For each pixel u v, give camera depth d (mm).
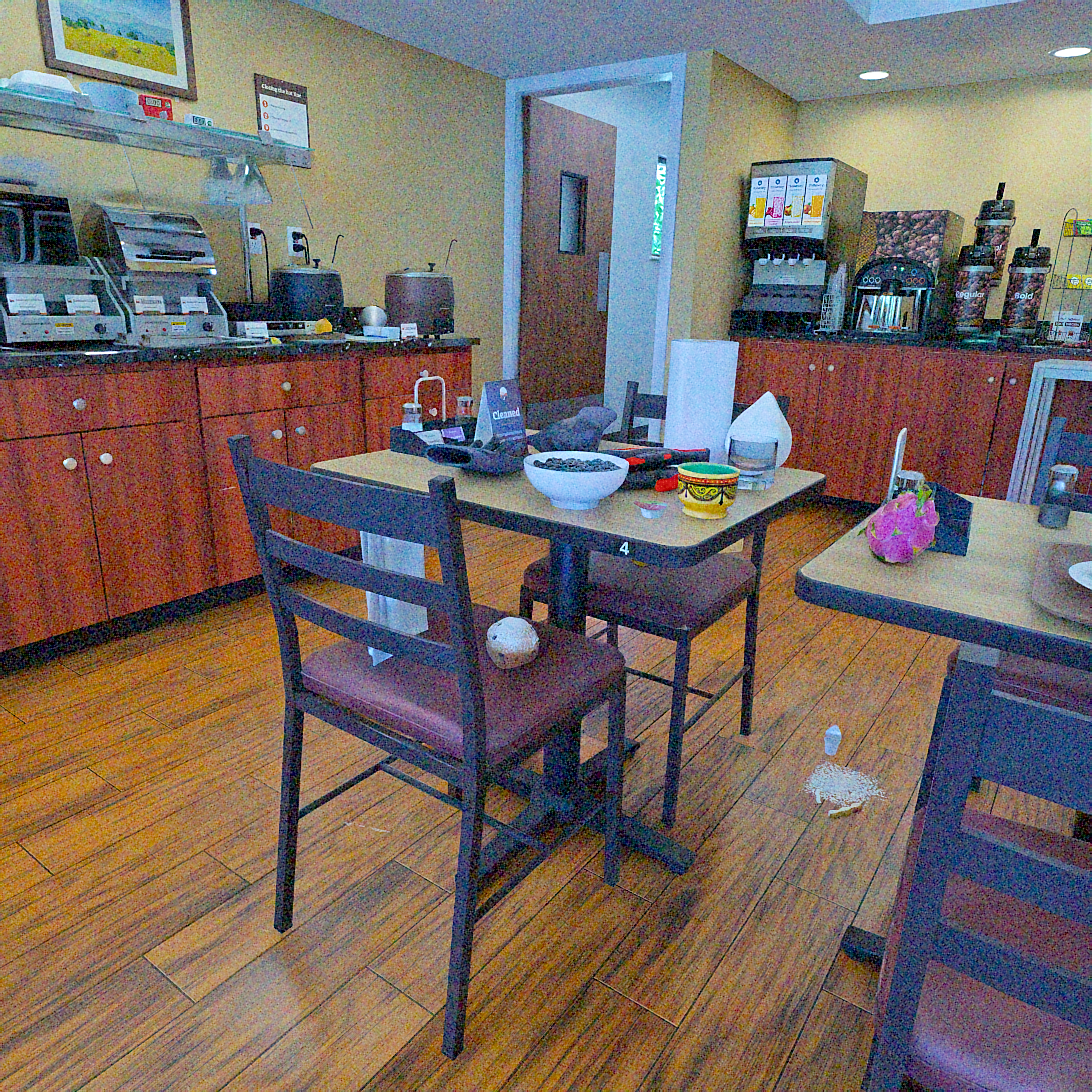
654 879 1491
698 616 1537
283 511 2720
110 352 2128
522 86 4077
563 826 1631
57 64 2473
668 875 1502
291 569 2907
